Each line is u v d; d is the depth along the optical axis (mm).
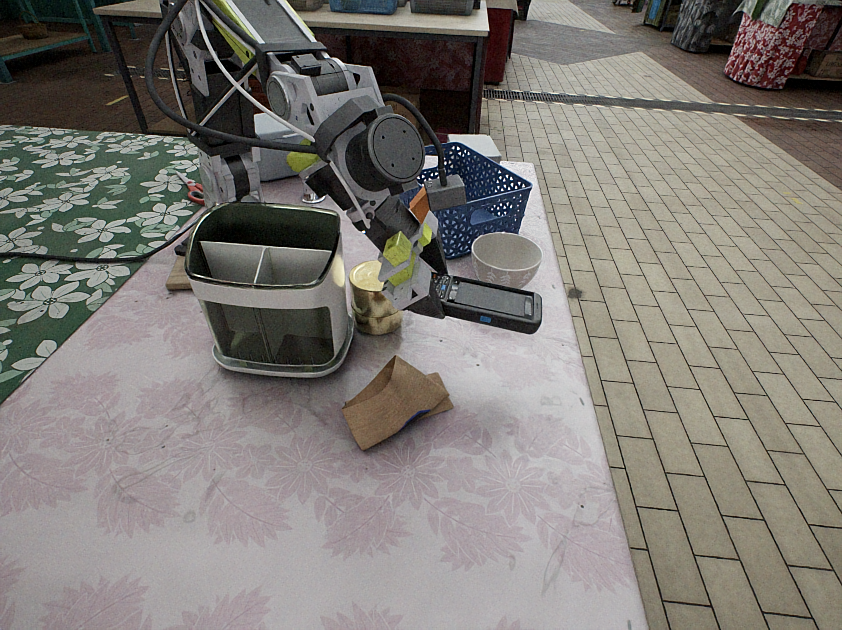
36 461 513
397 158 406
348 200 478
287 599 416
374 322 673
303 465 521
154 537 454
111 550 443
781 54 5103
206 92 605
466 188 1048
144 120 3054
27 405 571
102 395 587
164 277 787
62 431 544
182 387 602
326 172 457
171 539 453
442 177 488
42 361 626
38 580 421
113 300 735
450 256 856
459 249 856
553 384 629
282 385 611
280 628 399
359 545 455
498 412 588
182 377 615
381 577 433
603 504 497
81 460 516
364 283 651
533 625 407
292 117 446
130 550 444
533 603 421
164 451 528
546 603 421
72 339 663
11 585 417
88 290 750
